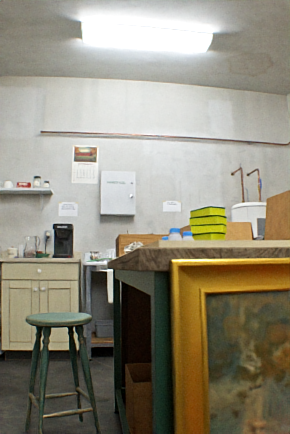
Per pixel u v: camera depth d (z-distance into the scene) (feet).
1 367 8.900
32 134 12.425
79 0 8.809
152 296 2.053
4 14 9.124
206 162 13.378
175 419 1.706
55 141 12.533
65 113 12.718
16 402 6.503
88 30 9.828
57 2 8.830
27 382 7.785
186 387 1.738
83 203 12.433
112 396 7.060
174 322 1.786
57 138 12.558
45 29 9.970
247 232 5.850
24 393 7.042
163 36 10.216
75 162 12.558
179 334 1.769
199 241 2.008
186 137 13.213
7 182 11.570
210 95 13.769
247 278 1.930
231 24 9.901
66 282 10.059
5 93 12.437
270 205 3.243
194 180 13.209
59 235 10.917
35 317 5.105
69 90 12.850
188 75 12.953
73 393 5.672
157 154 13.097
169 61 11.995
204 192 13.216
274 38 10.492
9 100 12.432
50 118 12.604
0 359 9.711
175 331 1.773
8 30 9.863
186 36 10.276
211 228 4.956
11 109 12.405
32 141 12.396
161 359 1.948
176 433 1.677
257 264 1.923
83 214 12.386
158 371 1.937
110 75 12.884
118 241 5.831
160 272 2.008
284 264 1.954
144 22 9.854
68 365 9.396
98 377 8.370
